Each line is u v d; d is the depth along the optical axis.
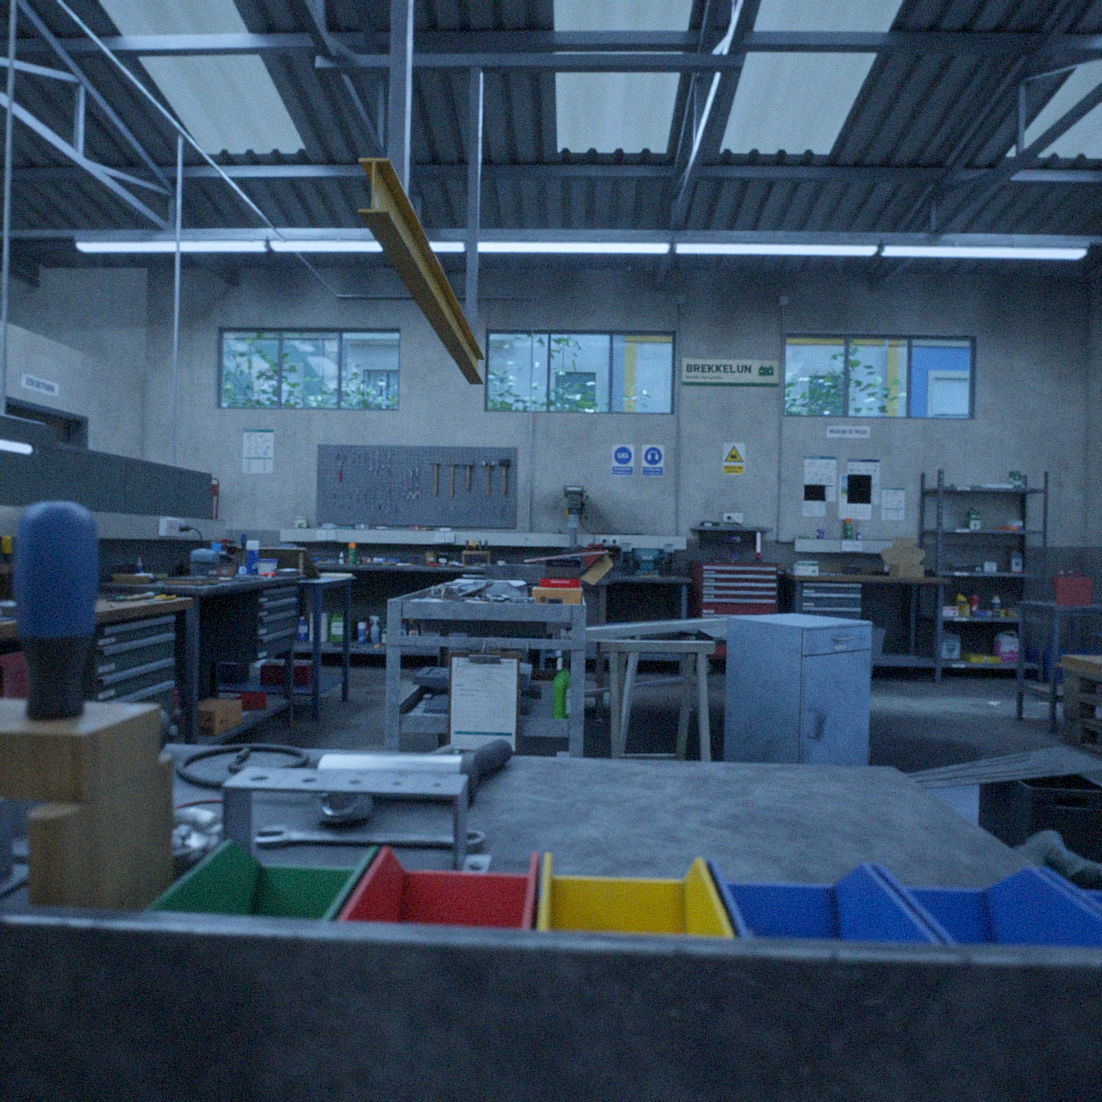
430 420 6.871
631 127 5.144
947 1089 0.269
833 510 6.746
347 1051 0.277
